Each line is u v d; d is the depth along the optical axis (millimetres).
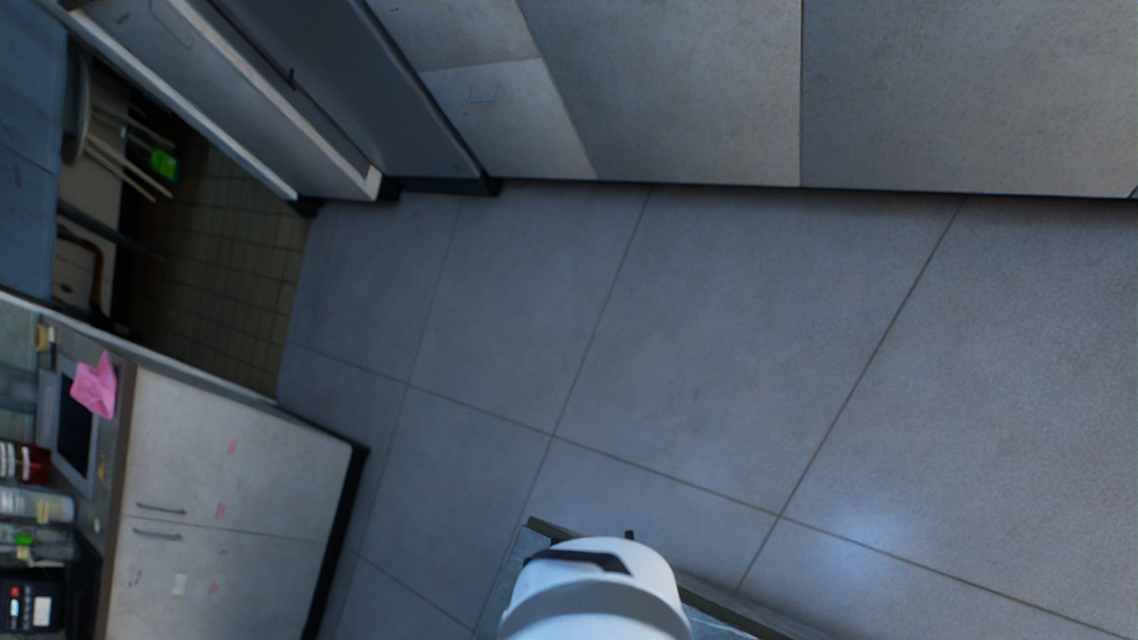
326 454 1928
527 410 1642
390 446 2025
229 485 1697
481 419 1752
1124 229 898
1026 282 973
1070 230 936
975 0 672
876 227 1098
